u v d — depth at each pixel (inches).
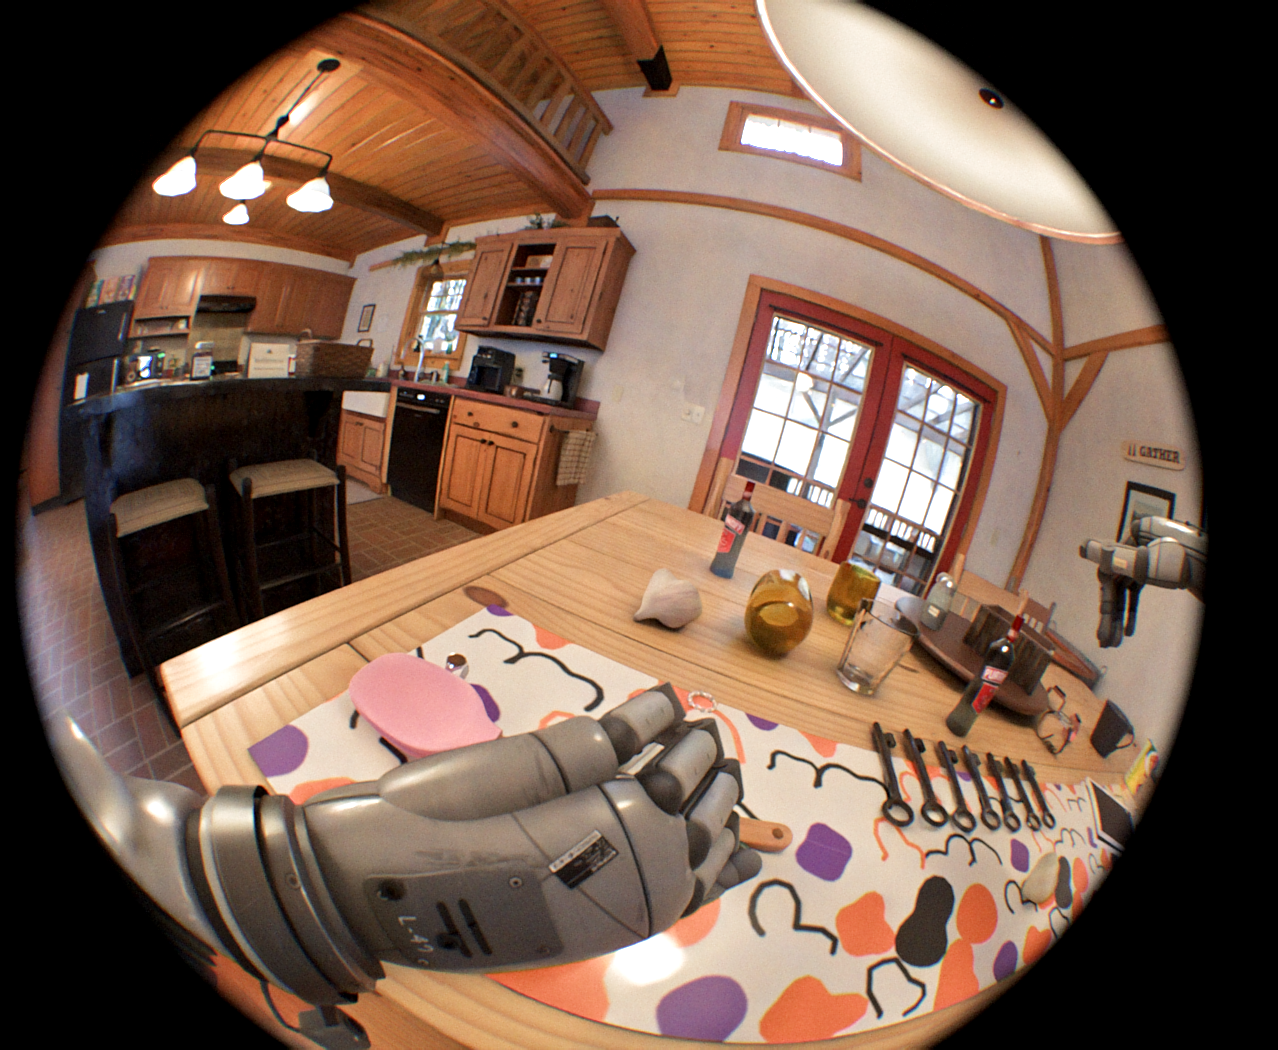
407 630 10.97
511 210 91.51
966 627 21.51
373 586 12.52
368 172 55.74
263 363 25.85
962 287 51.53
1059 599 42.76
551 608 14.84
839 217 61.38
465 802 2.64
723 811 3.84
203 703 4.79
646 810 3.02
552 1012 2.37
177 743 16.42
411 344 121.48
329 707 6.95
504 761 2.99
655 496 99.89
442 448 91.91
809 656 15.77
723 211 72.79
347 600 11.20
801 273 71.35
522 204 88.47
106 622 16.86
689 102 60.06
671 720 4.39
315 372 32.77
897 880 4.71
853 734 10.74
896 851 5.63
